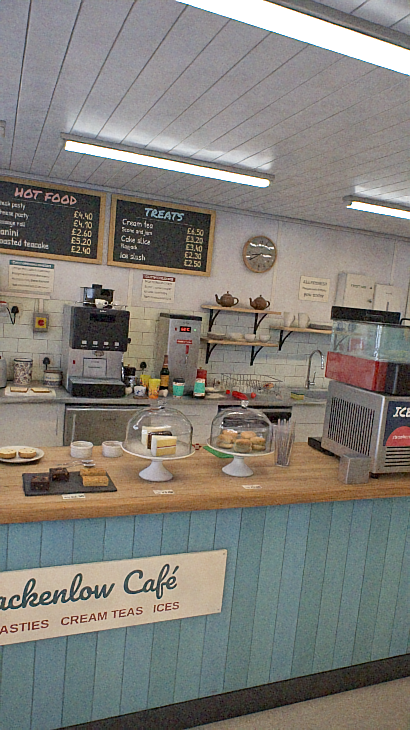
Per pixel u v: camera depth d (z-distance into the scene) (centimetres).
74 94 204.6
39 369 377.5
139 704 186.5
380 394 216.2
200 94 193.2
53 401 323.2
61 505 163.7
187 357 377.5
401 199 331.1
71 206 368.2
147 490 183.1
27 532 162.6
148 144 262.8
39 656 170.1
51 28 154.3
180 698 192.5
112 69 178.6
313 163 269.1
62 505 163.8
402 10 129.2
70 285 377.3
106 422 337.6
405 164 256.2
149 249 393.1
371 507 212.7
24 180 353.8
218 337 403.5
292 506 198.2
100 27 151.1
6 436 319.9
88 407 334.9
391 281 481.2
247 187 337.3
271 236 430.1
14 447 212.2
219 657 196.2
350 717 207.8
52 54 171.4
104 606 174.5
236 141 244.7
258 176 296.2
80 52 168.1
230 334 410.8
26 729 172.2
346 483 209.5
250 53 158.3
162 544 180.4
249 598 197.2
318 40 134.9
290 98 189.2
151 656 185.7
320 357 464.6
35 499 166.5
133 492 180.0
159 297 402.5
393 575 222.9
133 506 170.7
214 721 199.0
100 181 360.2
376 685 227.2
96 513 166.4
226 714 200.6
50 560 166.7
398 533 220.3
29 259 364.5
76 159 305.8
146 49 161.9
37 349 374.9
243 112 207.2
